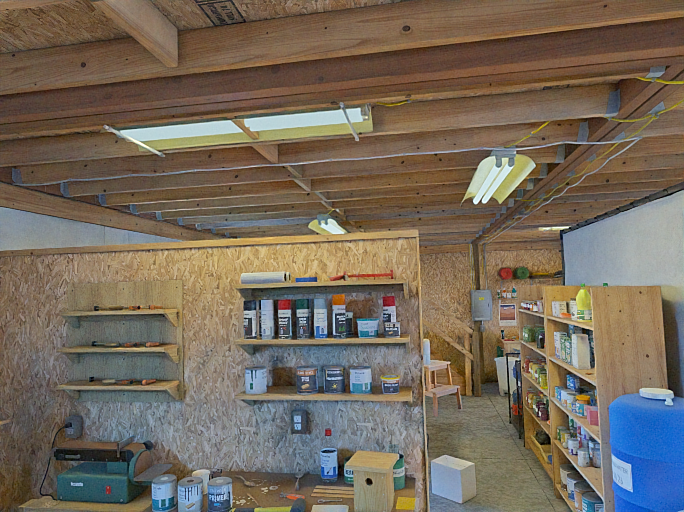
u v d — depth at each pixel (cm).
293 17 155.8
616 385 295.4
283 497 222.2
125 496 238.6
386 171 315.9
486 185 311.8
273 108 199.2
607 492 293.0
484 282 888.6
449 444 552.2
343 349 252.7
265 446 257.0
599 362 297.7
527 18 142.8
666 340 317.4
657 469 241.4
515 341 815.0
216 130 229.4
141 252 275.5
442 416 670.5
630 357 294.9
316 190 369.0
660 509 239.9
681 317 298.2
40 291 285.2
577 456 366.1
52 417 279.3
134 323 272.5
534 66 156.5
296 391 241.9
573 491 372.9
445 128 230.6
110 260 278.5
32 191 335.0
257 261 263.4
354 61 163.1
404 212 528.2
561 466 400.4
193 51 161.2
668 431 239.7
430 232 689.5
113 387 255.1
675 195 296.3
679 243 295.3
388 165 315.9
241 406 260.5
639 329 294.9
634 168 331.7
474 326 887.5
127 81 177.3
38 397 281.6
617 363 296.0
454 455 516.2
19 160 267.7
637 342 294.7
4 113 185.6
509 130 264.6
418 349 246.2
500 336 878.7
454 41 148.4
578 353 348.5
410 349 244.8
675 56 152.9
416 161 313.2
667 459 239.3
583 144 265.6
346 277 235.0
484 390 825.3
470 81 166.5
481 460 499.1
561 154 299.6
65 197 364.0
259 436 257.9
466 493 406.2
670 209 302.8
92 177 307.0
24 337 285.3
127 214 442.4
